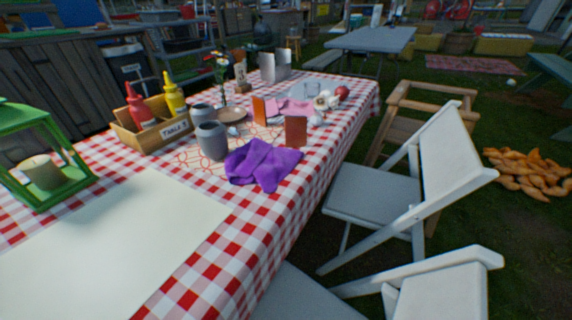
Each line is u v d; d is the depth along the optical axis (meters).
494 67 3.953
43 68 1.788
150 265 0.374
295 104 0.877
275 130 0.744
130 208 0.479
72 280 0.357
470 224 1.280
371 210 0.820
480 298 0.281
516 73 3.651
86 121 2.135
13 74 1.663
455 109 0.745
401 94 1.060
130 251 0.396
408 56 4.360
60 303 0.330
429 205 0.571
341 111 0.863
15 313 0.320
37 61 1.747
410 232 0.743
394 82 3.379
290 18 4.858
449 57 4.681
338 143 0.694
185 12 2.781
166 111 0.724
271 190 0.506
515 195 1.446
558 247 1.154
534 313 0.918
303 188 0.524
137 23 2.517
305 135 0.635
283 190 0.510
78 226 0.443
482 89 3.066
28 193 0.450
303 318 0.548
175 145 0.687
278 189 0.515
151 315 0.315
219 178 0.556
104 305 0.326
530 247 1.157
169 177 0.561
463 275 0.322
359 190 0.906
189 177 0.561
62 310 0.322
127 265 0.375
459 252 0.350
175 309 0.319
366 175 0.981
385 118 1.072
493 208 1.372
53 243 0.413
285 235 0.499
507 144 1.949
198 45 3.067
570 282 1.014
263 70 1.167
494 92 2.971
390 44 2.051
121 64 2.317
